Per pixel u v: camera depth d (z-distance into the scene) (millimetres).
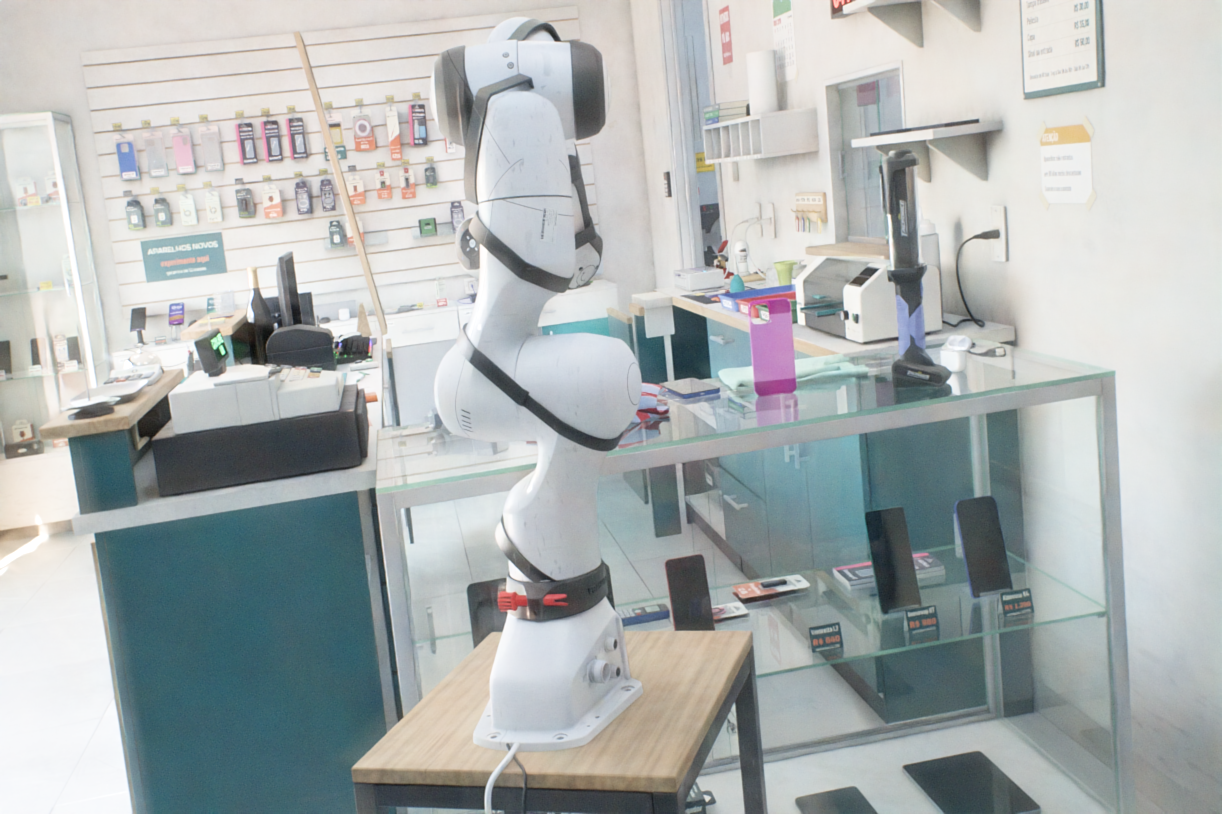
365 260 4668
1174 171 2480
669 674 1585
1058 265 2939
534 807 1380
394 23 6990
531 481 1485
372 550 3029
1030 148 3002
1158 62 2491
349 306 6858
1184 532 2589
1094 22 2670
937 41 3417
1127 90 2600
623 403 1443
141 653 2403
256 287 4052
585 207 1830
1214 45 2326
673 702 1502
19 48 6688
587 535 1504
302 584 2439
